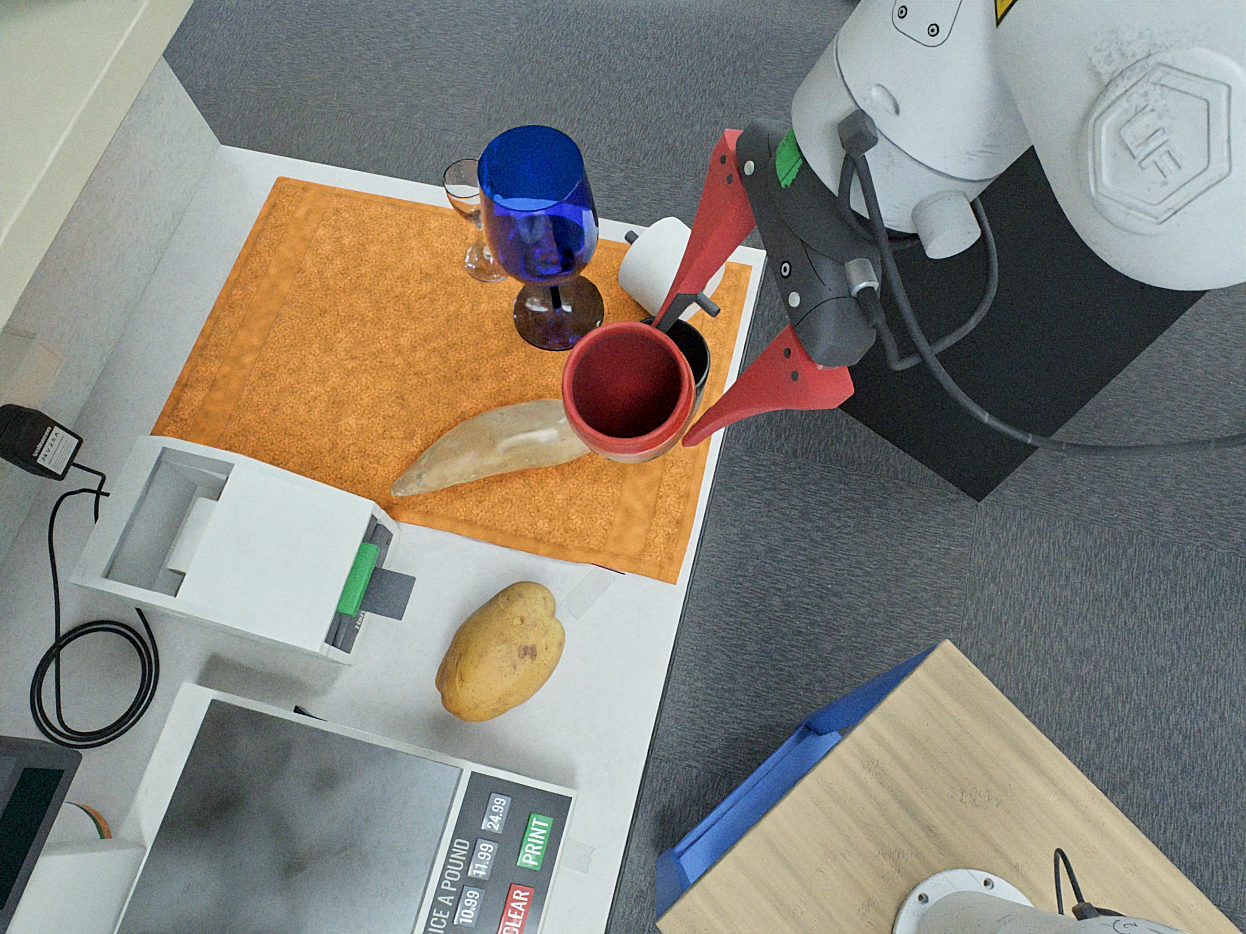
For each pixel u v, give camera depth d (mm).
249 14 2151
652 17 2109
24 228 348
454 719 695
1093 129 210
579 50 2077
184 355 821
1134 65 200
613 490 756
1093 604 1570
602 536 741
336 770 597
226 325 827
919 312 1323
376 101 2038
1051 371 1229
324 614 641
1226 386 1718
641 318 817
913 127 271
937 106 263
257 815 588
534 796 625
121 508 637
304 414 791
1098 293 1063
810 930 693
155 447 651
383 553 712
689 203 1909
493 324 819
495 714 654
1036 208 1026
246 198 885
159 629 727
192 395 801
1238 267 198
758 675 1542
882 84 270
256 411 793
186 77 2082
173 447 647
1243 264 197
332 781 595
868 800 726
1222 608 1561
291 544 643
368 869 574
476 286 835
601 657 710
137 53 385
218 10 2160
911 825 718
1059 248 1049
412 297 832
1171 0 193
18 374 685
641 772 677
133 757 691
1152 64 196
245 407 795
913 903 689
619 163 1953
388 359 809
